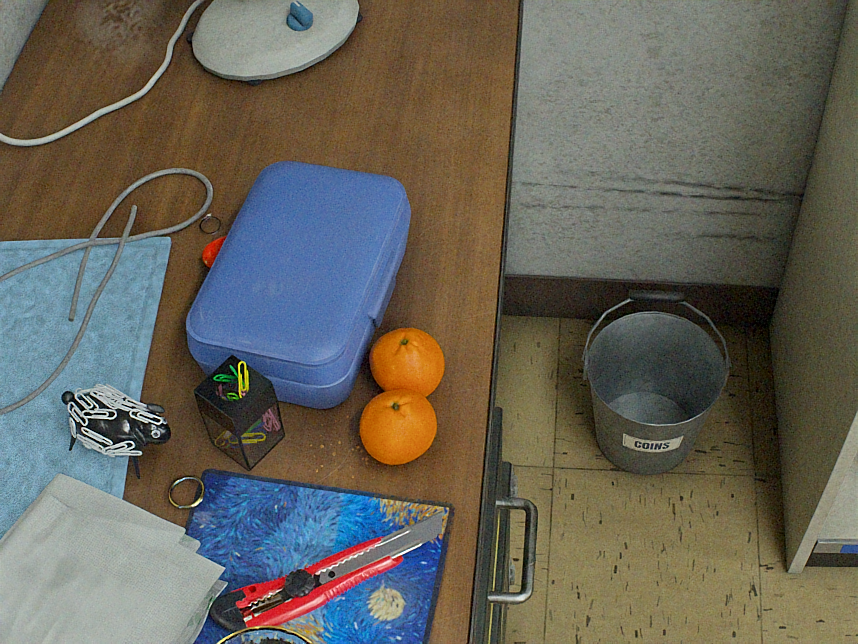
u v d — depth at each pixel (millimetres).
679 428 1634
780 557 1663
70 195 1134
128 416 905
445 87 1202
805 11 1434
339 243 975
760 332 1917
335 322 924
